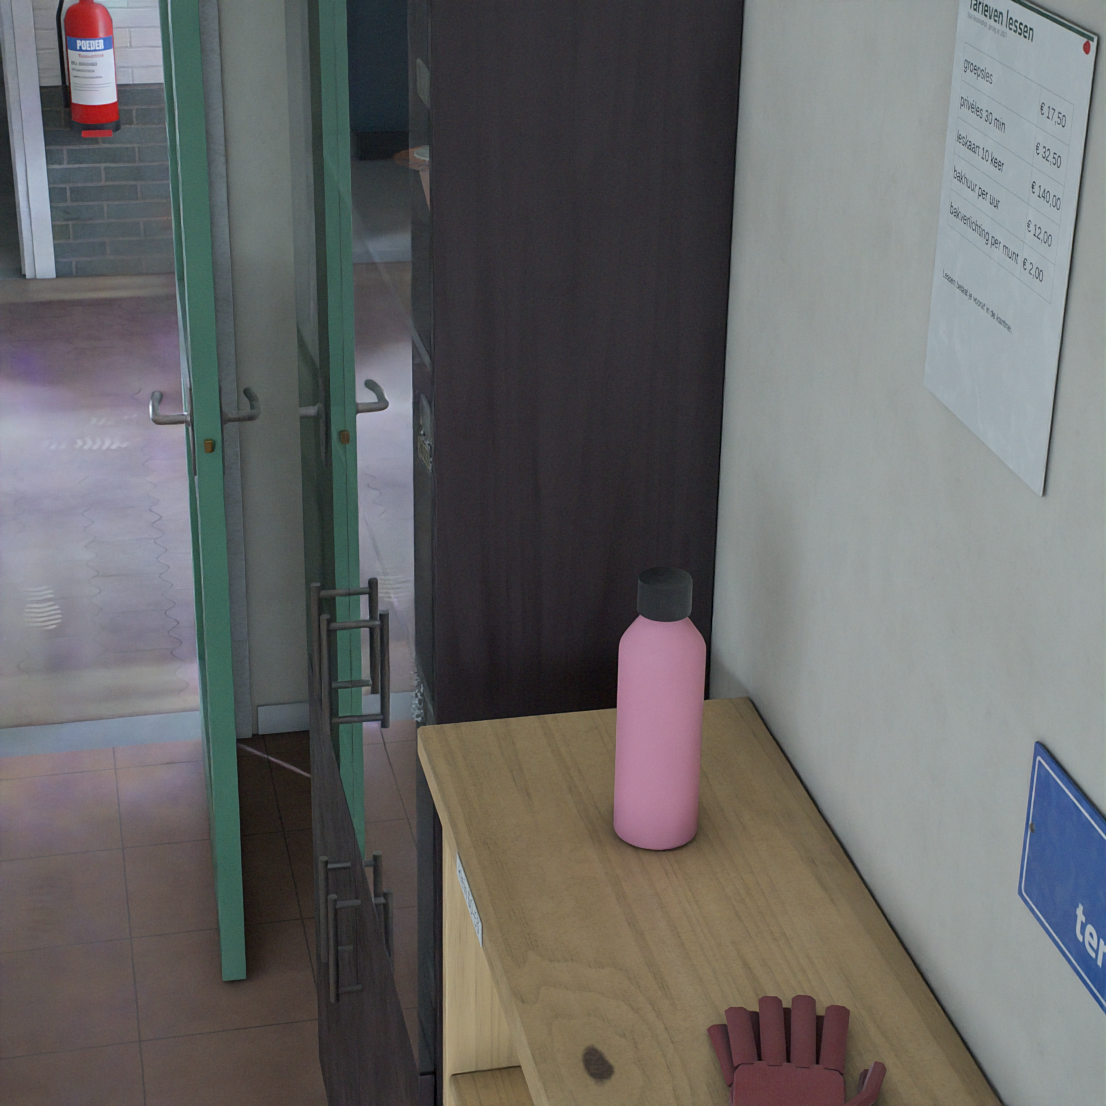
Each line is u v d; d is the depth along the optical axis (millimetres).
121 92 7246
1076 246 1421
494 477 2183
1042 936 1556
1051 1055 1558
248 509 4534
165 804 4488
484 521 2200
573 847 1940
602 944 1812
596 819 1981
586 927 1833
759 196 2045
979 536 1607
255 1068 3748
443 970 2219
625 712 1895
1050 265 1449
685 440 2210
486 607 2240
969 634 1639
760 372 2081
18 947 4050
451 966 2202
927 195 1654
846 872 1911
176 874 4264
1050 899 1524
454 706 2278
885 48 1715
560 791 2023
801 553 2004
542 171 2067
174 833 4392
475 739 2105
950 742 1692
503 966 1783
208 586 3635
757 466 2113
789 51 1934
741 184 2095
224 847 3839
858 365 1824
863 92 1767
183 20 3264
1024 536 1531
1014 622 1559
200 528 3592
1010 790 1589
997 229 1526
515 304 2115
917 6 1647
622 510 2227
